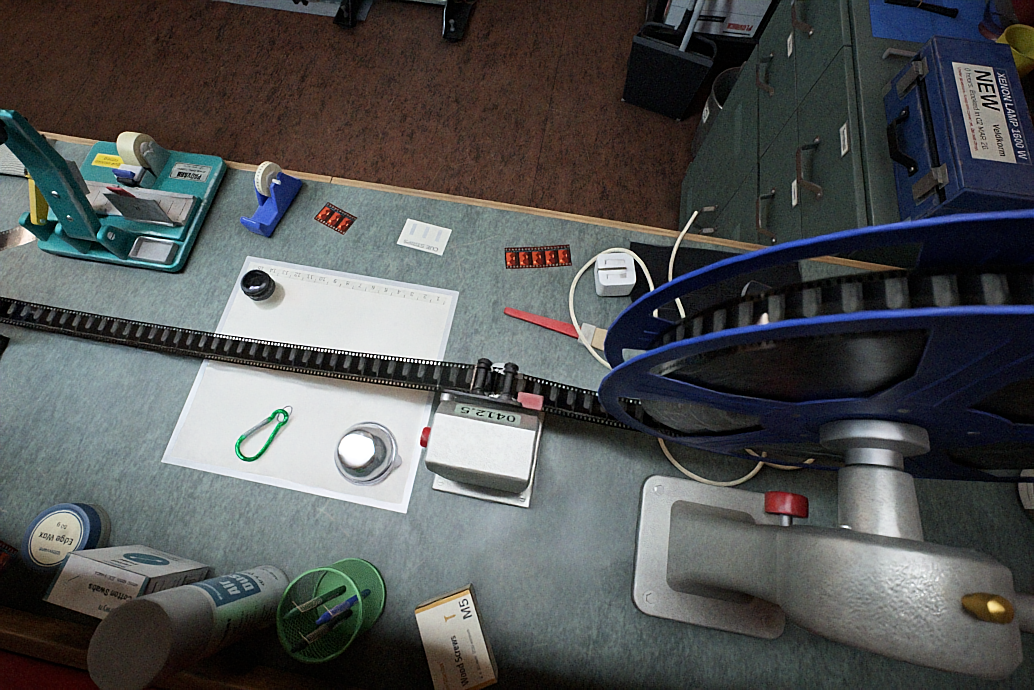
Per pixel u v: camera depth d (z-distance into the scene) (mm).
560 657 508
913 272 215
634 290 655
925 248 202
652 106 1908
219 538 549
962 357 204
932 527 553
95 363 621
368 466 536
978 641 231
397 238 686
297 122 1912
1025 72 727
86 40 2070
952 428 292
